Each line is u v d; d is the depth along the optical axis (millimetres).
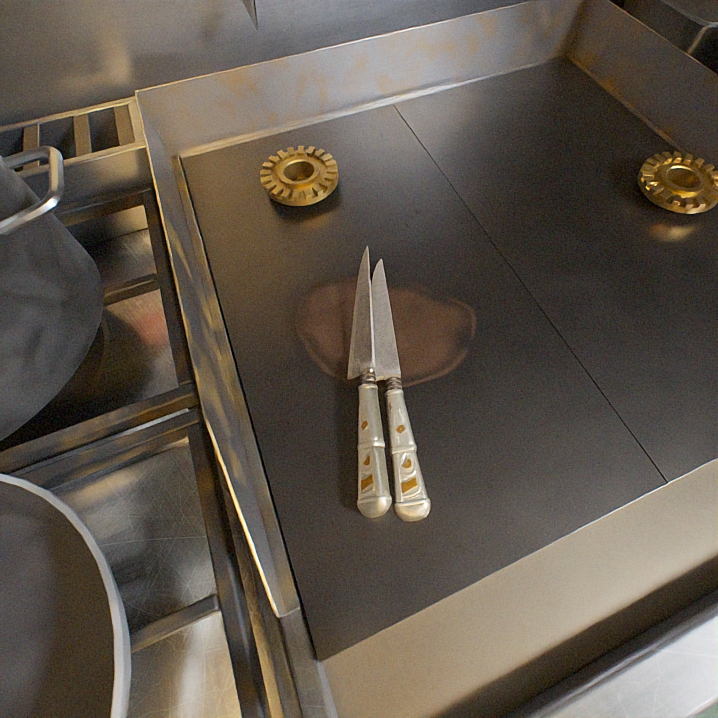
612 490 336
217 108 522
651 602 322
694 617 297
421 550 316
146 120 471
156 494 384
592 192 505
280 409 372
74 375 442
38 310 327
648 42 542
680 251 458
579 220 482
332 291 434
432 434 360
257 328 413
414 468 331
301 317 419
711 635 289
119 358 454
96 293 398
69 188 471
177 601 343
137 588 348
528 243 466
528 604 322
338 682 300
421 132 563
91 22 462
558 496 334
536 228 476
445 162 533
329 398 377
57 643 275
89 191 482
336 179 492
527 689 297
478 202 498
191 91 496
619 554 339
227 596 289
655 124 571
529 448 353
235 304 428
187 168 531
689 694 274
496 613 319
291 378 386
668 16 554
